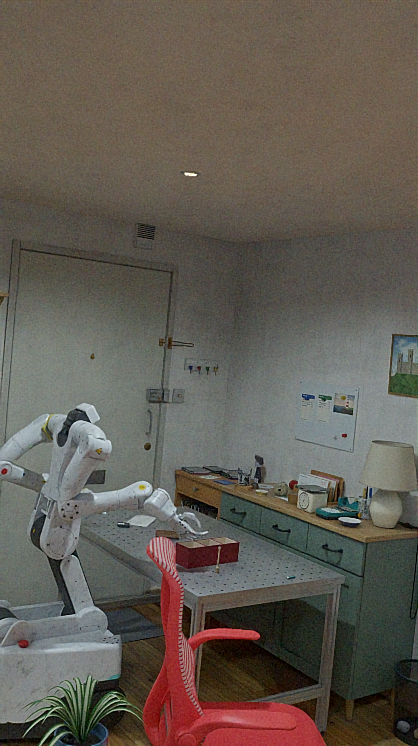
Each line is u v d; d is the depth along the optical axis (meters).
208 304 4.698
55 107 2.222
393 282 3.734
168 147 2.564
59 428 3.177
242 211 3.648
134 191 3.396
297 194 3.136
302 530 3.586
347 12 1.434
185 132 2.361
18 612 3.149
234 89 1.923
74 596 3.143
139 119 2.266
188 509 4.167
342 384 3.988
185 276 4.582
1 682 2.870
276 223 3.904
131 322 4.395
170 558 2.191
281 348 4.414
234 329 4.804
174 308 4.539
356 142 2.297
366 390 3.845
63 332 4.155
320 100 1.947
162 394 4.526
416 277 3.617
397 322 3.700
